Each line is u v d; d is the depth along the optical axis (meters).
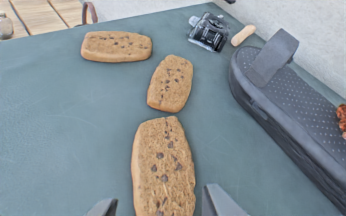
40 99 0.153
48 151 0.131
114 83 0.191
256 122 0.226
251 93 0.204
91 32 0.218
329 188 0.173
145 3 0.651
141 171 0.133
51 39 0.202
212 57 0.294
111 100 0.176
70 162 0.131
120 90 0.188
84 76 0.184
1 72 0.158
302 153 0.187
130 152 0.150
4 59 0.167
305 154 0.184
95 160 0.137
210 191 0.078
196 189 0.148
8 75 0.158
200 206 0.141
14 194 0.110
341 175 0.163
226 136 0.195
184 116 0.194
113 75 0.198
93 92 0.175
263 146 0.204
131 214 0.123
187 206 0.128
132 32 0.264
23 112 0.142
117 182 0.132
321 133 0.189
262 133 0.217
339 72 0.363
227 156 0.179
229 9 0.469
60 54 0.192
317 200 0.181
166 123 0.169
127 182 0.135
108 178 0.132
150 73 0.220
